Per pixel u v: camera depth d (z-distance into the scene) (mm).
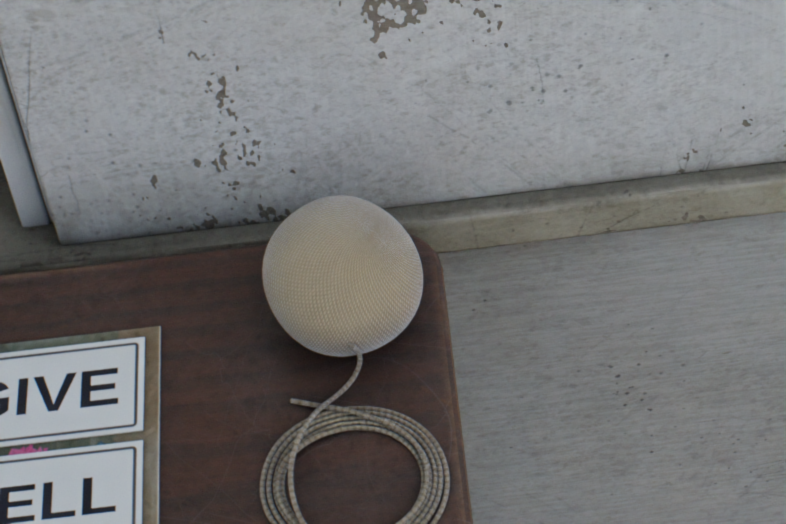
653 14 1015
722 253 1177
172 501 908
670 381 1252
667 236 1159
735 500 1354
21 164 1042
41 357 967
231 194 1056
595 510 1336
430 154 1059
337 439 934
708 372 1252
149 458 924
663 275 1182
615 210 1093
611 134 1069
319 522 900
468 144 1058
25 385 954
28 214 1068
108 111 1003
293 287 933
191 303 995
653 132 1073
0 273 1054
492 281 1162
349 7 981
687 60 1041
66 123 1004
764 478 1341
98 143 1017
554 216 1089
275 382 959
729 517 1367
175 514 903
